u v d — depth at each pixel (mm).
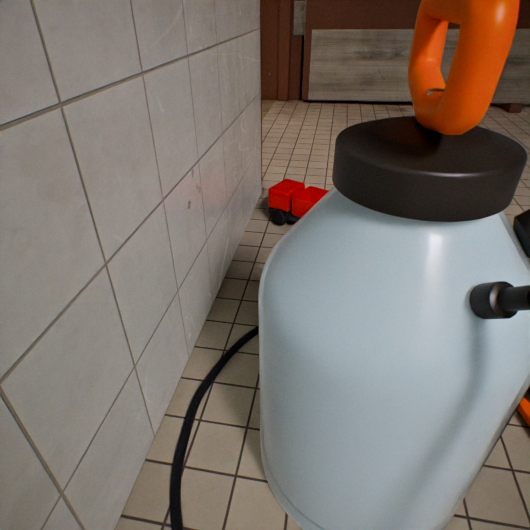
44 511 239
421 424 211
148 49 313
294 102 1662
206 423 416
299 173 998
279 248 264
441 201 181
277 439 291
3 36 178
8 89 184
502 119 1401
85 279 258
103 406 296
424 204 184
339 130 1311
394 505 262
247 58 646
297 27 1541
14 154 191
